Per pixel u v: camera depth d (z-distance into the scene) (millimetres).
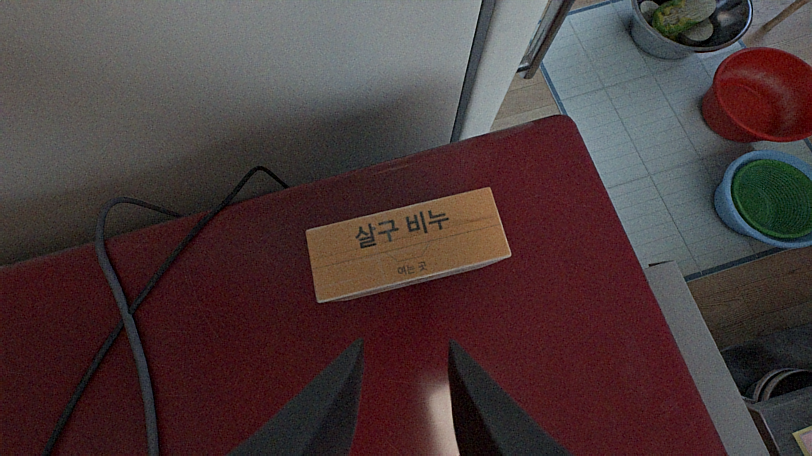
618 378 185
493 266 202
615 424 179
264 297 202
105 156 274
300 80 253
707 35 1285
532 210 210
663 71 1332
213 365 193
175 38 192
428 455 179
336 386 67
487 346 191
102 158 276
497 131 228
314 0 193
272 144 327
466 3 226
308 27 210
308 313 199
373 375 189
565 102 1313
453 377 80
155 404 189
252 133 300
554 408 182
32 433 188
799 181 1104
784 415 629
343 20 212
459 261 141
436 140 424
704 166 1230
